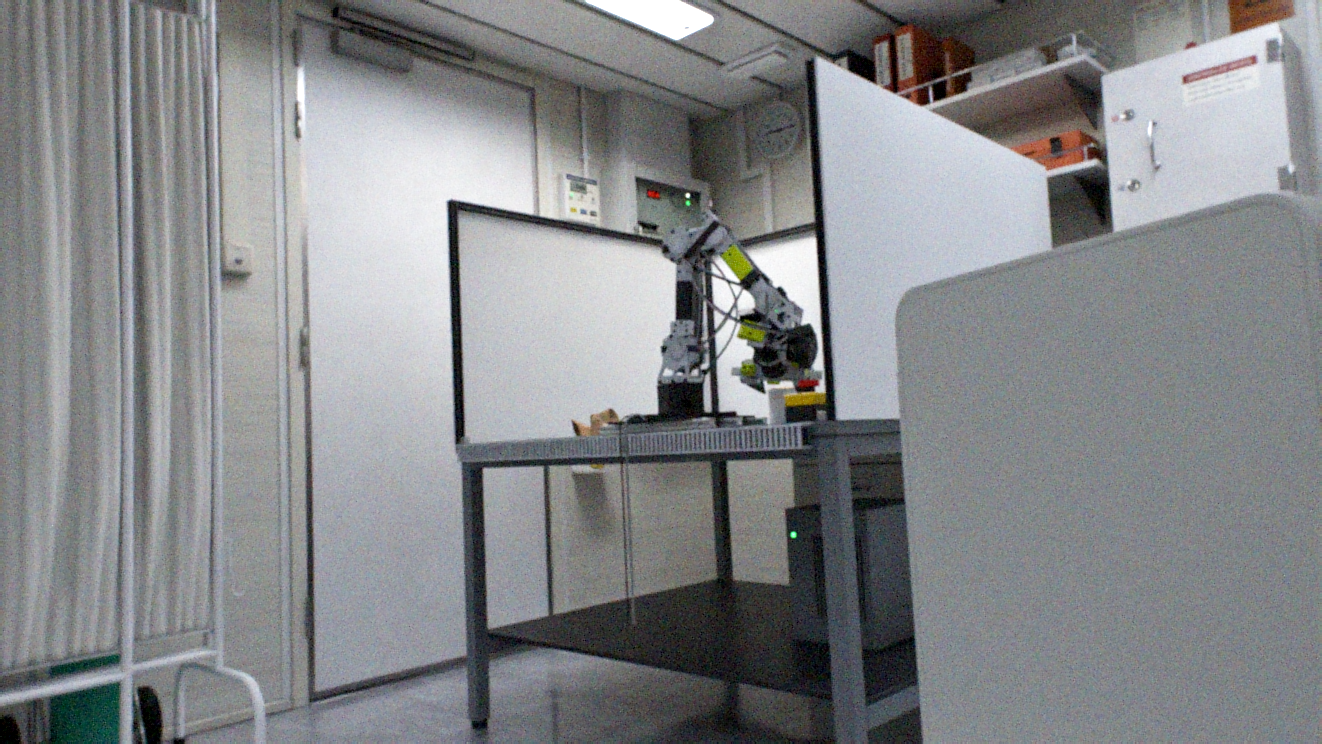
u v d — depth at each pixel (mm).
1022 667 1013
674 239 1952
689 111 3919
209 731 2415
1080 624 941
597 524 3464
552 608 3272
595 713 2380
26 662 1704
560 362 2656
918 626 1171
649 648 2061
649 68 3454
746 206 3878
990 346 1049
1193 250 823
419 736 2266
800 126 3653
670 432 1801
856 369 1626
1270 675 769
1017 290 1011
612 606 2624
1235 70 2397
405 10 2924
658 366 2958
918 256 1835
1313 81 2510
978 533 1071
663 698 2487
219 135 2574
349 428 2779
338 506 2733
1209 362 811
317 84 2806
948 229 1944
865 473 2852
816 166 1620
